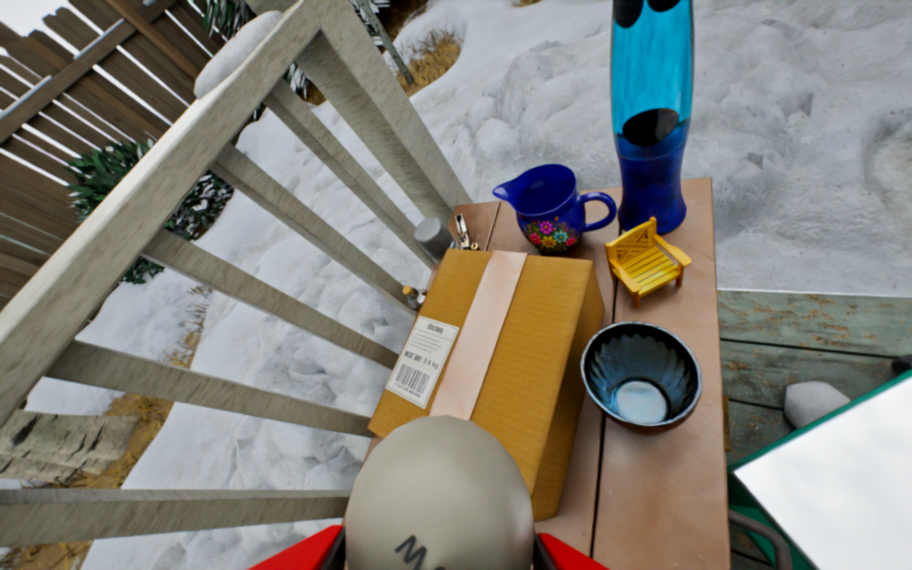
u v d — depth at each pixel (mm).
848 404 497
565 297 341
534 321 344
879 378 630
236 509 397
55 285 249
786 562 271
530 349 331
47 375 271
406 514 79
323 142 485
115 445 1777
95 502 297
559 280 354
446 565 74
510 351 341
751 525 290
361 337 558
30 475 1804
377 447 104
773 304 766
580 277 344
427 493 81
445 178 712
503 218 619
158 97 3281
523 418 301
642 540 315
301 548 85
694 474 320
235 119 350
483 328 369
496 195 480
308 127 464
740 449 673
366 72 515
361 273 561
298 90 3992
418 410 359
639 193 413
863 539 279
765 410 684
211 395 372
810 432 324
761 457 331
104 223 270
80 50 2837
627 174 401
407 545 76
